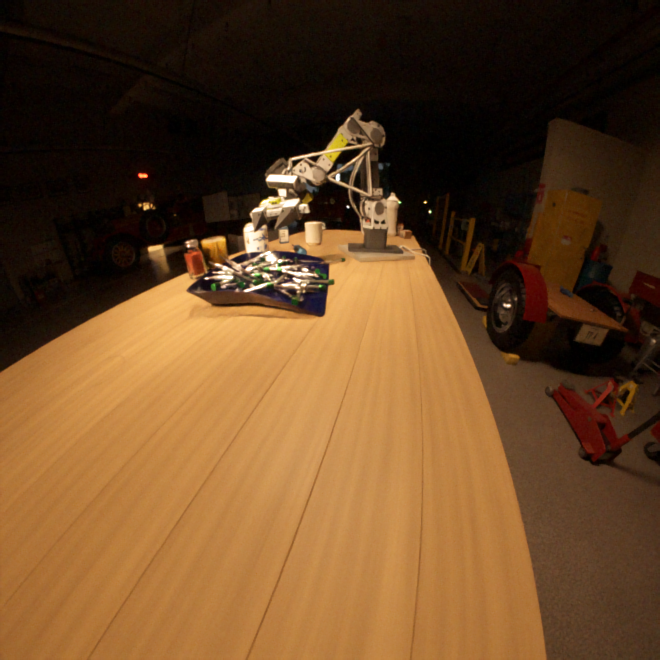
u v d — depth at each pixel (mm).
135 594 54
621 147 1254
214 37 2912
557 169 1832
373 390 205
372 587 75
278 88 6619
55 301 2910
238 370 227
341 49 4466
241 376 219
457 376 216
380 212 658
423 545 91
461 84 5354
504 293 1663
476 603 60
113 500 93
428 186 12663
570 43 1656
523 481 704
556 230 1919
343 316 338
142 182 6364
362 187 661
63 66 1962
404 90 6204
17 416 114
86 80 2823
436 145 11174
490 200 6850
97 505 86
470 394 192
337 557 89
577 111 2091
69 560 52
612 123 1481
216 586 70
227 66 4703
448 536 93
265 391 202
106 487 98
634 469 524
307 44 4213
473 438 150
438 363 236
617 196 1550
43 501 70
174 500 105
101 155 4515
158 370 217
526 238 2556
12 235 2608
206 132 8578
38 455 94
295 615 64
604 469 602
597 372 1223
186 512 101
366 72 5642
